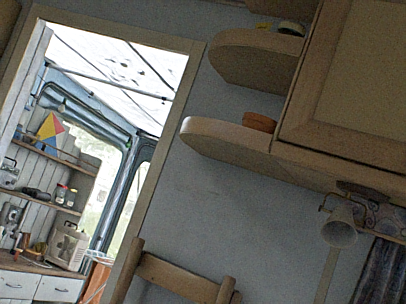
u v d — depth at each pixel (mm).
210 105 1578
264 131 1257
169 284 1443
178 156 1578
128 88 3296
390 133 1079
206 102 1586
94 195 27786
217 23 1635
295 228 1401
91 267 3933
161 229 1542
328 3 1185
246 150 1207
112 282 1556
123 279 1434
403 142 1065
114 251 7066
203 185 1526
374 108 1102
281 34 1209
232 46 1274
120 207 4610
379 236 1147
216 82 1589
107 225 4614
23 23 1927
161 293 1496
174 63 2572
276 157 1152
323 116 1137
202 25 1653
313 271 1359
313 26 1186
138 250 1457
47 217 3873
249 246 1435
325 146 1112
